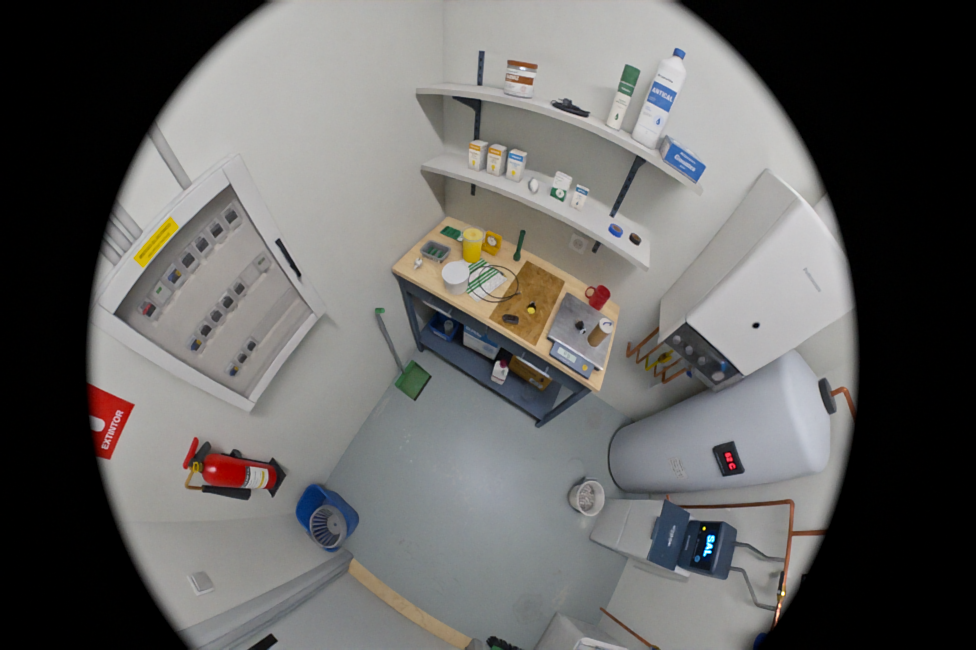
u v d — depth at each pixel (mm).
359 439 1596
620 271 978
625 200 729
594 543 1359
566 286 1137
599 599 1169
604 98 489
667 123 428
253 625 368
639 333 1154
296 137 411
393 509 1418
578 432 1711
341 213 714
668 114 359
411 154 831
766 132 220
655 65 315
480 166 858
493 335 1118
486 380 1645
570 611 1143
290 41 216
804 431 317
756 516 555
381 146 683
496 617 1136
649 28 237
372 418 1669
